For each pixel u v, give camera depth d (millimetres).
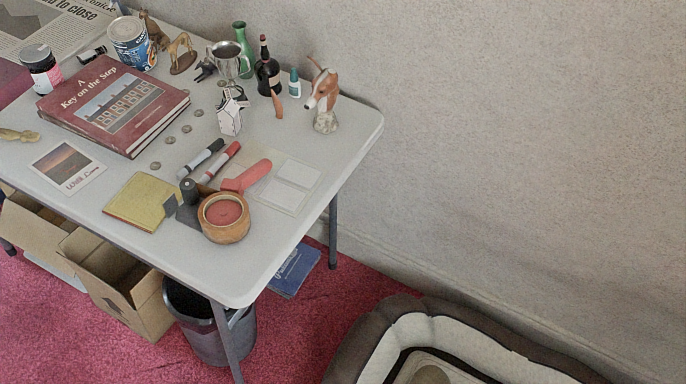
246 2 1515
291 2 1436
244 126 1438
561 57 1171
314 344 1884
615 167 1282
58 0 1723
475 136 1427
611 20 1071
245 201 1226
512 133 1363
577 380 1620
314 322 1931
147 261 1262
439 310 1746
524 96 1277
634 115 1176
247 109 1475
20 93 1300
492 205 1560
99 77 1474
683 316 1481
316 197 1308
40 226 1855
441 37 1283
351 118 1464
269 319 1934
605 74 1148
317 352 1868
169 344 1873
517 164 1419
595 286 1570
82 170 1338
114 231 1240
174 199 1247
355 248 2022
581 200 1394
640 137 1202
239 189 1261
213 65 1542
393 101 1487
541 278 1661
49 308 1940
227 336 1458
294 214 1277
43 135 1403
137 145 1361
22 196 1955
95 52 1565
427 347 1857
